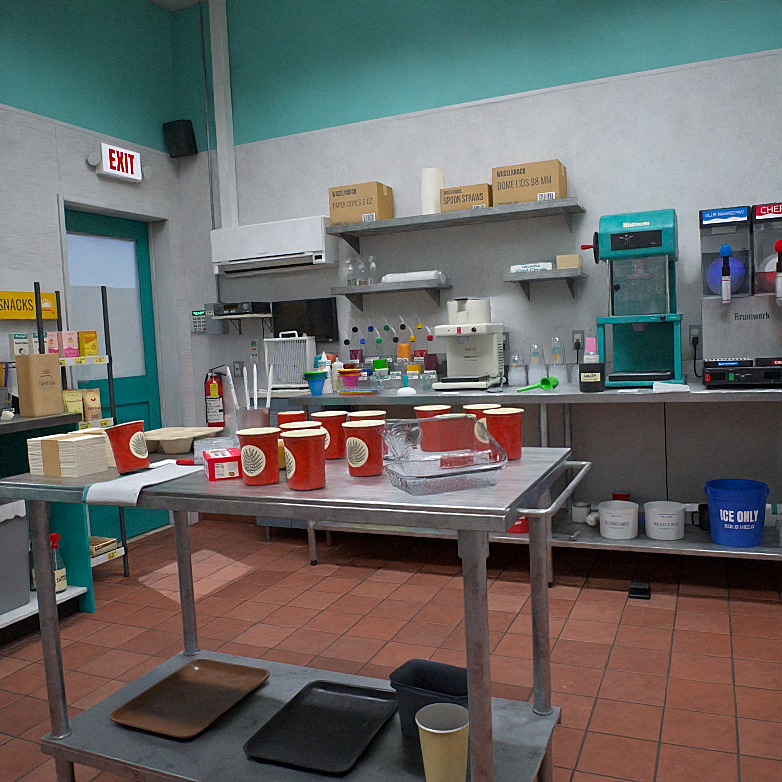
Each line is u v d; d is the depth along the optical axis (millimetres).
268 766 1553
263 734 1659
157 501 1441
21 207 3624
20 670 2666
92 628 3054
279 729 1698
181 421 4720
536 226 3828
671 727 2078
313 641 2826
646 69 3535
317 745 1622
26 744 2148
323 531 4467
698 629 2745
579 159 3707
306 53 4281
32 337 3359
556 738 2059
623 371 3451
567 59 3683
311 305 4340
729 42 3375
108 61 4166
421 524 1211
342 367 3987
